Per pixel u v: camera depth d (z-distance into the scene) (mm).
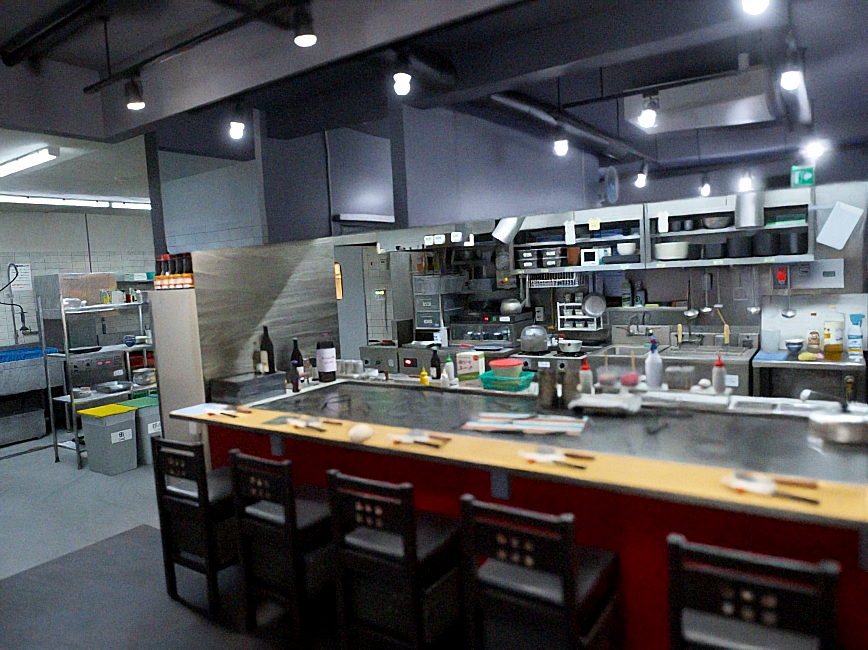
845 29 1504
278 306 3734
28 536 3699
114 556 3367
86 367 6522
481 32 2079
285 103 2651
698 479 1769
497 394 3165
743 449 2029
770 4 1590
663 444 2137
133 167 4540
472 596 1880
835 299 3961
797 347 3886
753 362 3735
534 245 4927
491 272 5438
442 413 2792
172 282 3368
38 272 6685
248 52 2809
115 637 2576
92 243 7180
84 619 2729
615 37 1827
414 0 2265
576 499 2107
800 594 1364
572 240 4593
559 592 1772
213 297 3342
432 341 5599
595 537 2082
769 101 1617
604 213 4464
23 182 4862
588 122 1903
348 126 2461
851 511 1487
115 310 6721
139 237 7671
